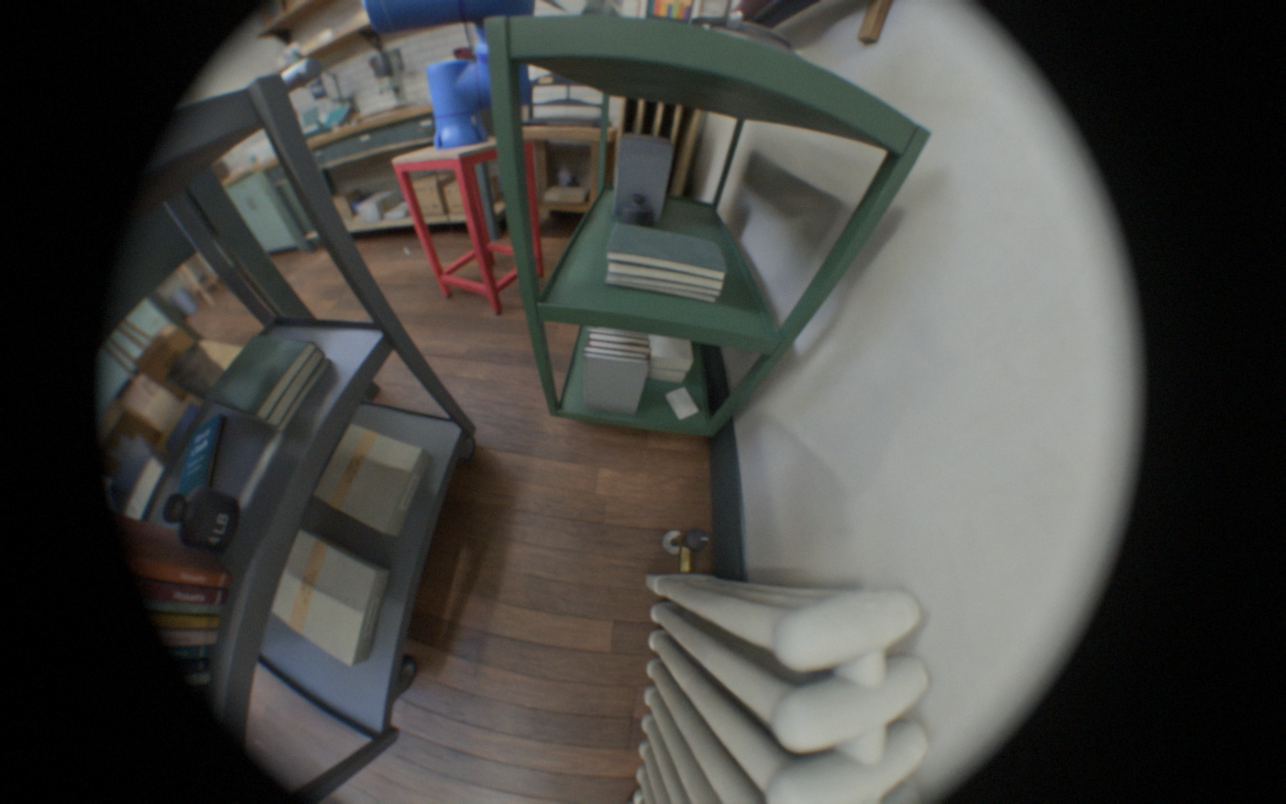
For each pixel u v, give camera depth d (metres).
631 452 0.806
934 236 0.181
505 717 0.356
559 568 0.593
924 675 0.084
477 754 0.284
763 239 0.619
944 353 0.182
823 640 0.113
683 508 0.717
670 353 0.724
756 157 0.636
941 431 0.179
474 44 0.872
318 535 0.392
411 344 0.378
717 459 0.749
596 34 0.127
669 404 0.746
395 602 0.374
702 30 0.118
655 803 0.174
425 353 0.944
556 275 0.473
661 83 0.245
